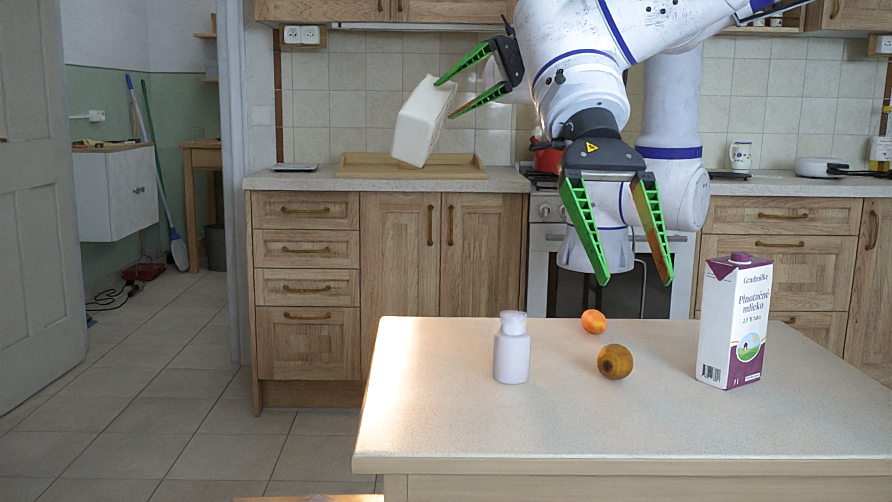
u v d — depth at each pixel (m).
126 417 2.825
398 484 0.969
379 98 3.166
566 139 0.802
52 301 3.159
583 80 0.786
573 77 0.789
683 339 1.380
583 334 1.404
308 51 3.124
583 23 0.819
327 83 3.152
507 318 1.149
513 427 1.000
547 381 1.166
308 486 2.340
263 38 3.121
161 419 2.812
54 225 3.162
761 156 3.225
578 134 0.781
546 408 1.063
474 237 2.703
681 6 0.784
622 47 0.818
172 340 3.731
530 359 1.264
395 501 0.974
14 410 2.869
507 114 3.183
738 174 2.794
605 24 0.810
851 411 1.061
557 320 1.492
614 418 1.032
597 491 0.979
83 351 3.402
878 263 2.737
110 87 4.738
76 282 3.327
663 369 1.224
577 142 0.776
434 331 1.411
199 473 2.412
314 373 2.808
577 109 0.792
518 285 2.740
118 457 2.509
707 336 1.149
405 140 1.174
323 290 2.701
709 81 3.158
